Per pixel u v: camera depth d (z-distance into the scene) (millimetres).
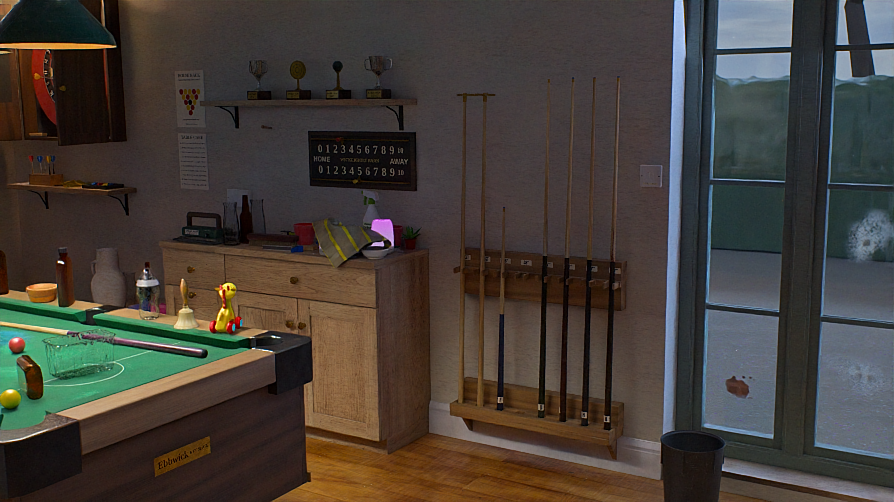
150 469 2520
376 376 4175
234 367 2710
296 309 4366
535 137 4076
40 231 5957
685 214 3932
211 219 5159
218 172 5083
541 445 4249
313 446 4401
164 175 5303
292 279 4312
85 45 2820
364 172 4552
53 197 5843
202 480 2684
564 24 3936
